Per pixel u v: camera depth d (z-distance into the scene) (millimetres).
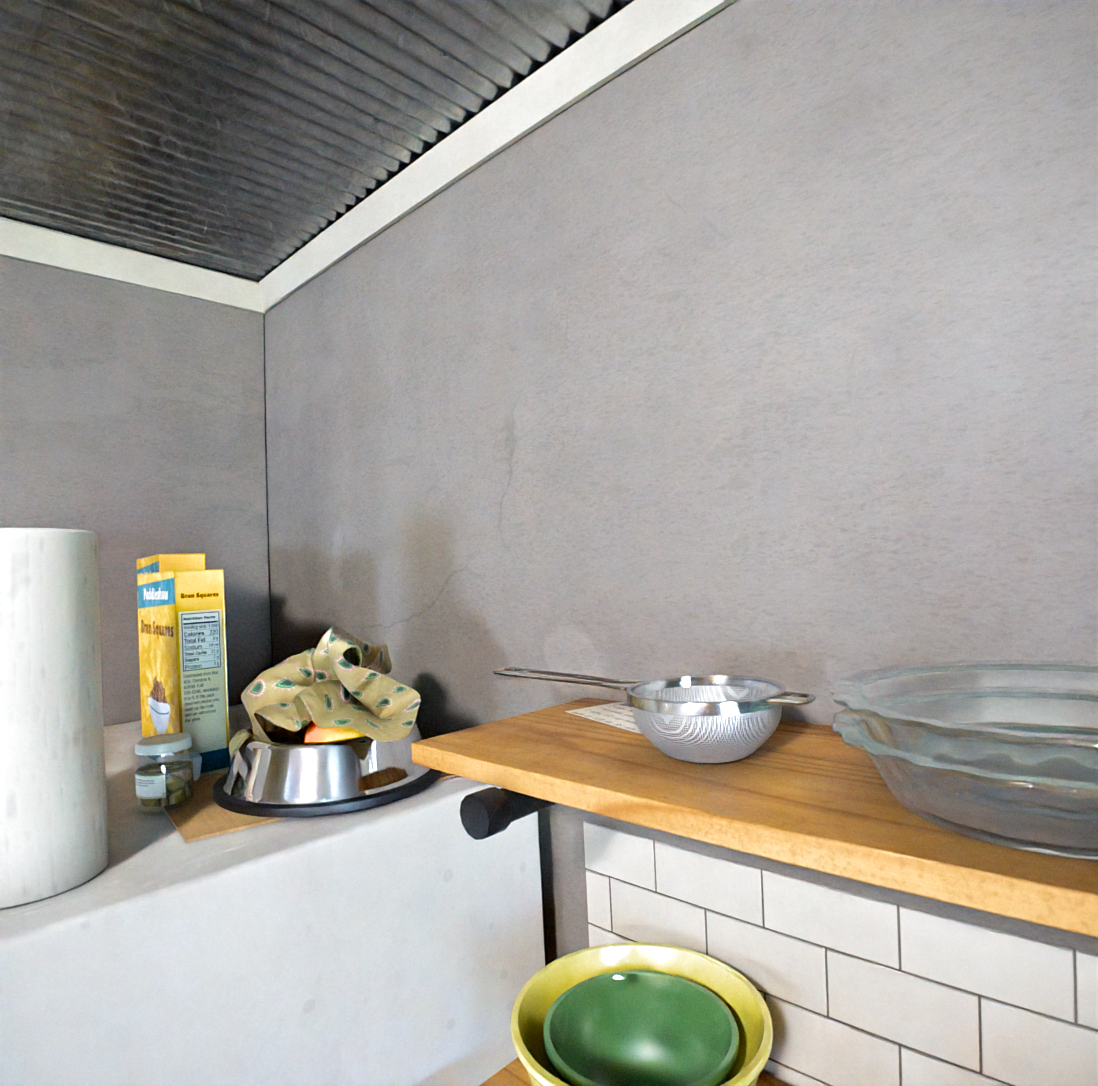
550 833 835
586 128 795
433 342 999
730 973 626
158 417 1240
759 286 645
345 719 684
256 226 1175
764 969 636
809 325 612
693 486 697
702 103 686
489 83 855
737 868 658
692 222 696
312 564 1252
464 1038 686
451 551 969
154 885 504
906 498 556
